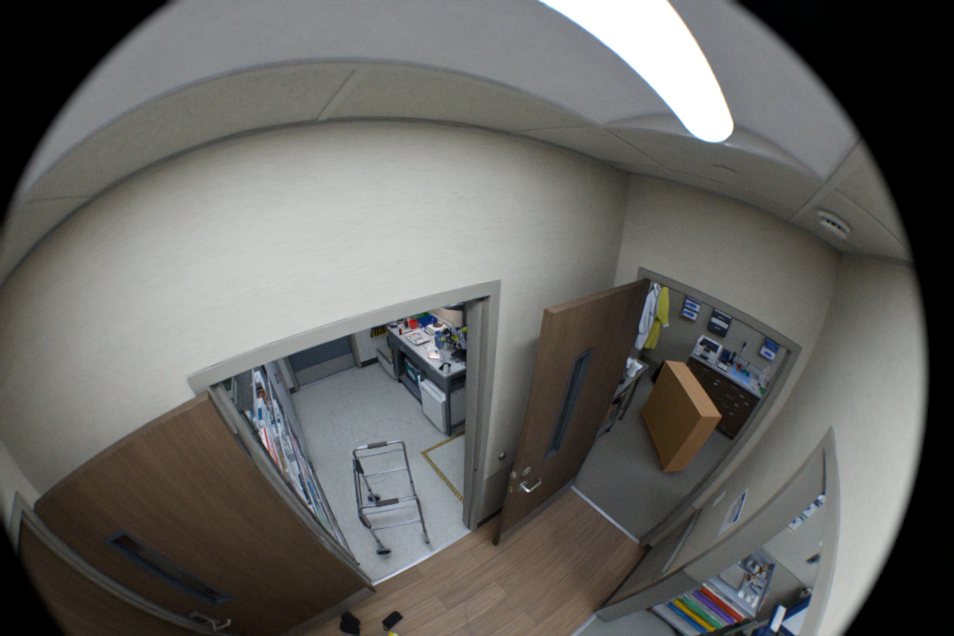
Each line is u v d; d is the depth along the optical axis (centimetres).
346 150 55.3
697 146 38.3
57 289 19.8
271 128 41.2
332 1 8.6
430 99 42.6
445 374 274.8
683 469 258.8
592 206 116.4
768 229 68.8
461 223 85.6
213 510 68.3
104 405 40.9
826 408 38.8
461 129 66.9
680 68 12.3
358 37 16.7
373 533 188.4
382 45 19.7
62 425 28.5
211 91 15.6
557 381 120.5
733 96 13.7
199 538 65.8
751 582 77.2
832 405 35.0
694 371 316.4
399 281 84.4
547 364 108.2
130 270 36.4
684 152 47.6
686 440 232.2
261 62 14.9
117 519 39.2
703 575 75.8
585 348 122.1
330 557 122.9
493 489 206.3
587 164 100.8
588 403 160.6
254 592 93.0
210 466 64.2
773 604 67.2
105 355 38.1
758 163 26.8
